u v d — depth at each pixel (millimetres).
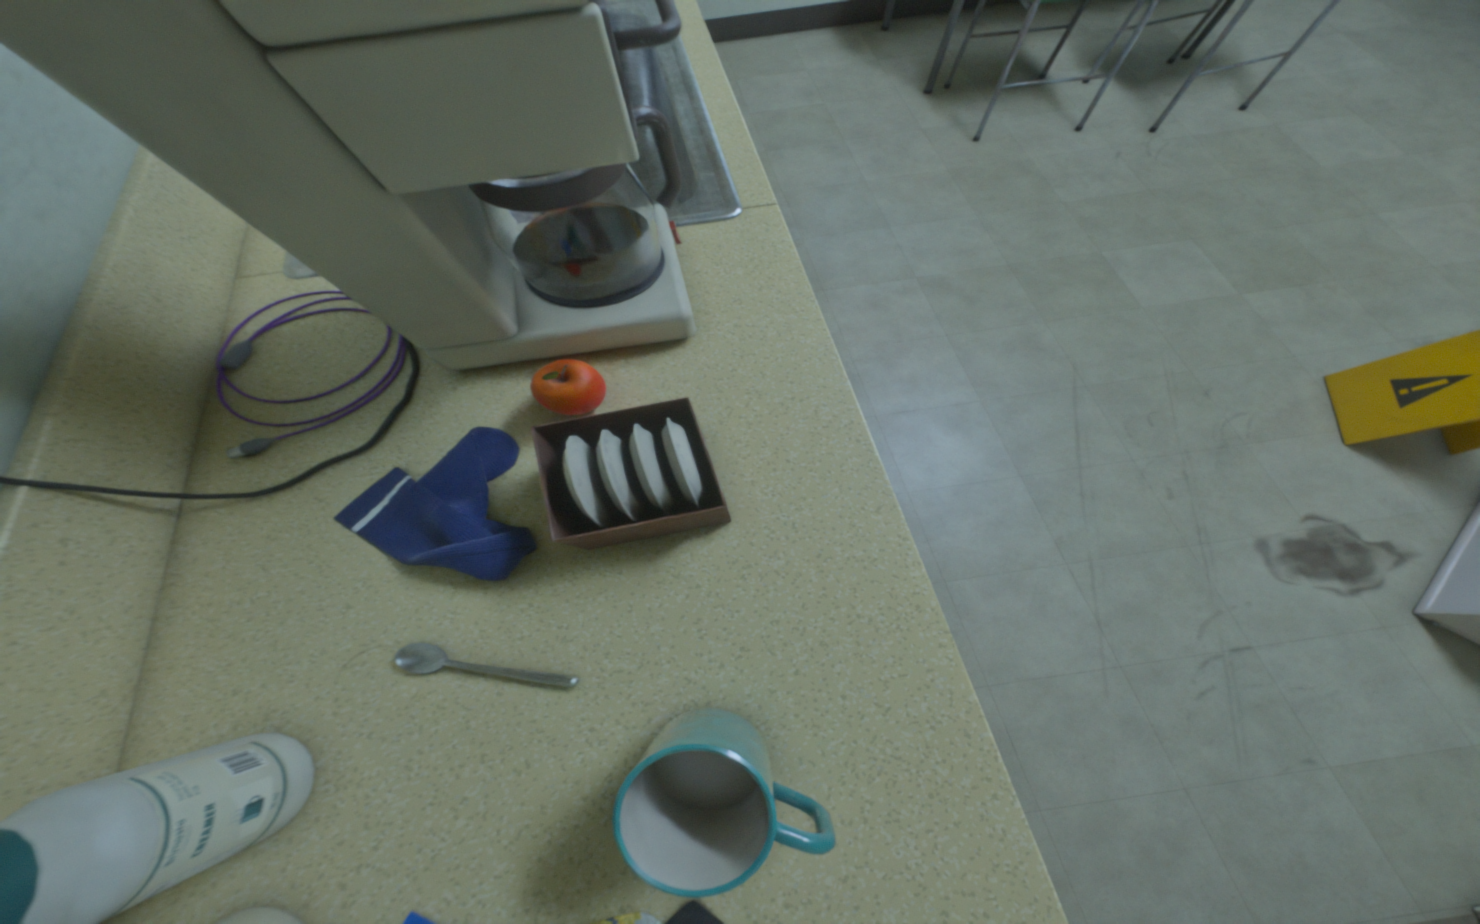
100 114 219
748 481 421
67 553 356
